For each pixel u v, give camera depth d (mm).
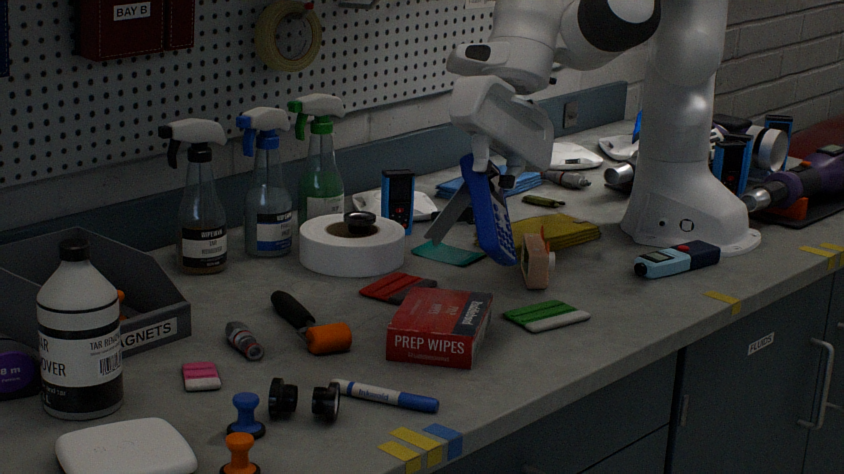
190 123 1979
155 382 1705
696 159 2228
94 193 2062
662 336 1891
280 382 1613
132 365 1749
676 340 1918
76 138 1991
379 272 2073
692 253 2131
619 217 2374
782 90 3564
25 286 1760
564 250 2207
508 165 1812
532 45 1774
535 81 1788
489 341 1856
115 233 2084
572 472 1837
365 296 1995
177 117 2116
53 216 2020
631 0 1728
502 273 2100
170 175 2159
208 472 1498
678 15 2108
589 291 2041
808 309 2238
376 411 1649
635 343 1865
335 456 1541
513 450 1716
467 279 2072
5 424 1588
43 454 1524
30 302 1762
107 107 2016
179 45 2009
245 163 2268
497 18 1808
